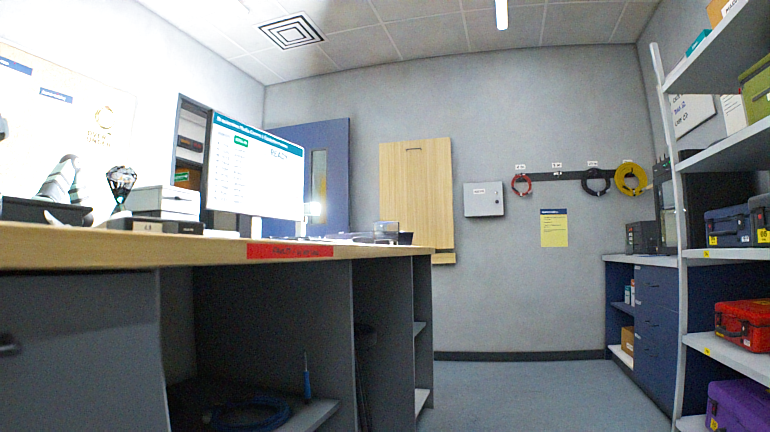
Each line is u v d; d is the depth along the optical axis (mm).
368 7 2418
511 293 2846
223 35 2595
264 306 999
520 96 2946
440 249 2959
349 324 933
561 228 2789
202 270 1066
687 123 2037
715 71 1152
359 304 1642
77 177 1151
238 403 833
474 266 2935
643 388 1887
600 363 2518
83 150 1724
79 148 1697
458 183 3020
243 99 3241
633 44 2728
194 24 2394
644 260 1804
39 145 1457
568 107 2841
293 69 3284
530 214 2858
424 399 1840
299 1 2294
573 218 2772
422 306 2035
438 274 3001
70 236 265
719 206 1407
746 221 995
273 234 3239
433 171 3002
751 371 822
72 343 271
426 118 3131
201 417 753
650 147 2650
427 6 2423
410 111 3171
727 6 919
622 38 2678
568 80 2854
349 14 2491
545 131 2875
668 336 1509
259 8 2321
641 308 1883
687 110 2014
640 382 1944
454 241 2991
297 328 969
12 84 1280
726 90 1298
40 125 1455
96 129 1802
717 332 1196
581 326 2687
